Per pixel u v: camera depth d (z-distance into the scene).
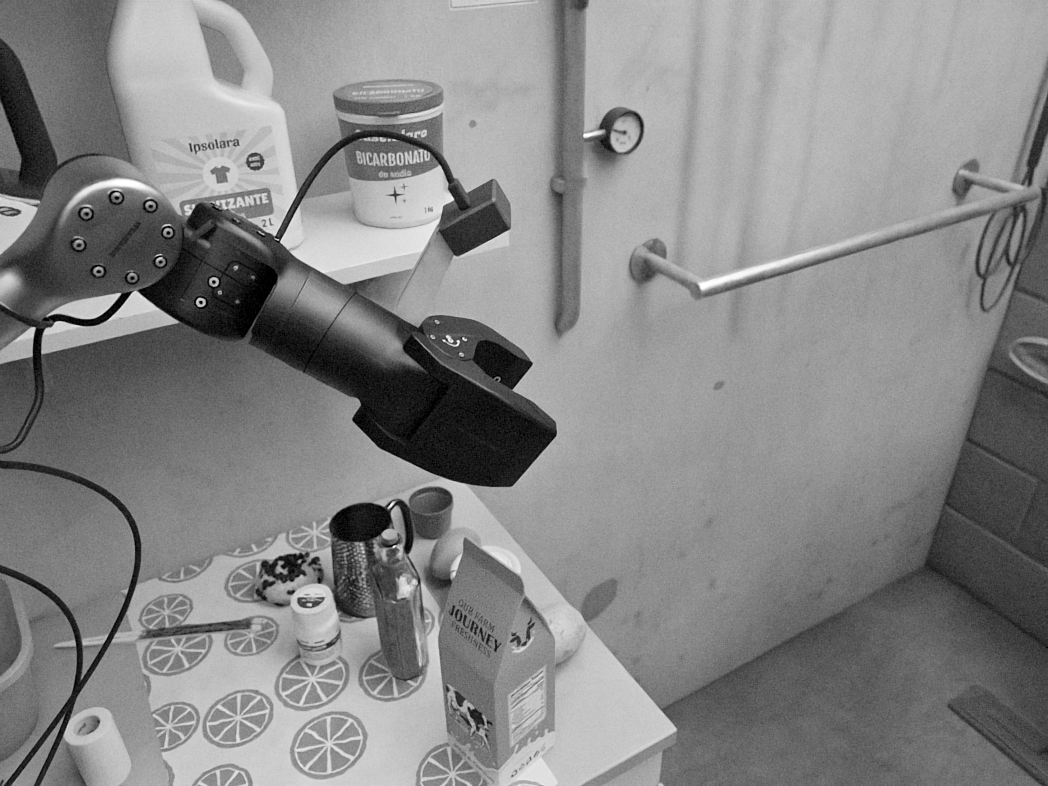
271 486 1.130
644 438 1.485
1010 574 2.125
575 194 1.126
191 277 0.509
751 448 1.666
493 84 1.032
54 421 0.944
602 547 1.564
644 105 1.162
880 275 1.627
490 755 0.808
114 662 0.978
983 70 1.506
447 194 0.979
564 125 1.088
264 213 0.799
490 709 0.768
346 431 1.152
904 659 2.065
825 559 2.039
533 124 1.086
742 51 1.208
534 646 0.770
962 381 1.987
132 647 0.997
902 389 1.864
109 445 0.990
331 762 0.862
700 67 1.182
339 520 1.031
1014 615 2.148
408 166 0.849
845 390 1.747
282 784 0.842
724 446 1.617
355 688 0.941
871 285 1.627
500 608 0.738
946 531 2.260
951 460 2.147
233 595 1.066
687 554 1.719
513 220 1.137
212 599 1.061
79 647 0.713
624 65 1.116
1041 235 1.821
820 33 1.269
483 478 0.596
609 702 0.921
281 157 0.787
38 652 0.993
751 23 1.193
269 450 1.103
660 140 1.204
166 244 0.481
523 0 1.001
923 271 1.696
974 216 1.445
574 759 0.862
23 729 0.875
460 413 0.561
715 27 1.164
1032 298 1.880
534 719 0.822
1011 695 1.970
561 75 1.074
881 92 1.396
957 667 2.042
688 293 1.376
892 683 2.004
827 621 2.173
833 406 1.751
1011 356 1.891
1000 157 1.655
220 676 0.958
